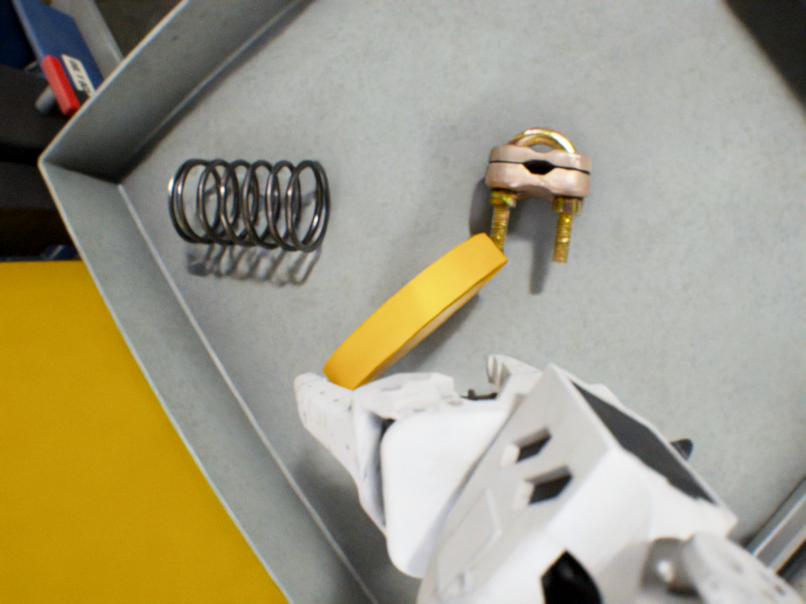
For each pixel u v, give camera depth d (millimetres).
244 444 349
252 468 341
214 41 323
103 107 313
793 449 281
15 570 252
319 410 167
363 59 325
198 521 397
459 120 314
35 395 331
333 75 331
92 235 328
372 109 326
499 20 301
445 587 94
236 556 409
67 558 285
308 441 361
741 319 283
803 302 273
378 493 153
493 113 308
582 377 311
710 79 274
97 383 387
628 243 296
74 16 929
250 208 355
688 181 284
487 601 82
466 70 309
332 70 330
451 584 92
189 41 309
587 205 300
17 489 282
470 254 236
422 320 221
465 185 317
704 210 283
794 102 262
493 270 251
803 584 217
